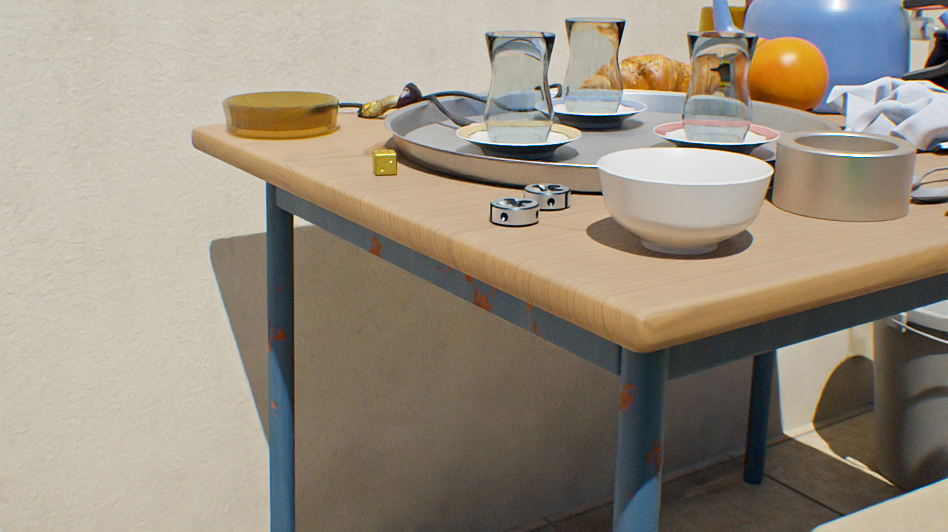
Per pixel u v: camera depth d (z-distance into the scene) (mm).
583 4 1254
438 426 1291
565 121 956
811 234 641
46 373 1016
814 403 1693
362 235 838
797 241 626
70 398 1035
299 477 1200
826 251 607
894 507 813
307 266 1140
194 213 1057
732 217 576
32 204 971
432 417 1282
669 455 1534
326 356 1181
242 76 1049
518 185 747
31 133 956
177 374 1089
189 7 1005
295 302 1143
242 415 1142
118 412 1065
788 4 1050
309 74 1087
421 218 673
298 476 1199
